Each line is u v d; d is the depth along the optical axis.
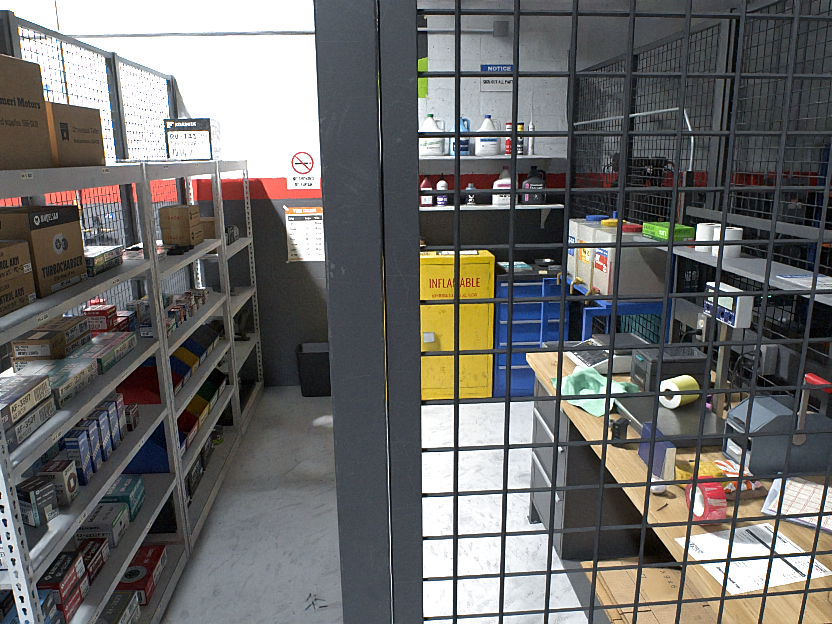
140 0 4.365
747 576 1.401
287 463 3.846
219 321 4.746
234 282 4.907
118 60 3.505
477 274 4.529
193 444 3.199
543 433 2.908
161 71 4.491
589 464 2.558
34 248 1.838
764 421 1.802
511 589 2.698
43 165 1.795
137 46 4.438
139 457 2.880
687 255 2.425
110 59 3.401
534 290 4.607
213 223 3.919
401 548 0.619
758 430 1.792
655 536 2.667
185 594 2.684
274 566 2.871
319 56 0.494
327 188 0.520
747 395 2.457
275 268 4.902
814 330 5.168
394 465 0.596
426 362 4.669
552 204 4.764
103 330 2.737
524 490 0.631
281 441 4.145
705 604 2.314
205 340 3.717
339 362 0.558
